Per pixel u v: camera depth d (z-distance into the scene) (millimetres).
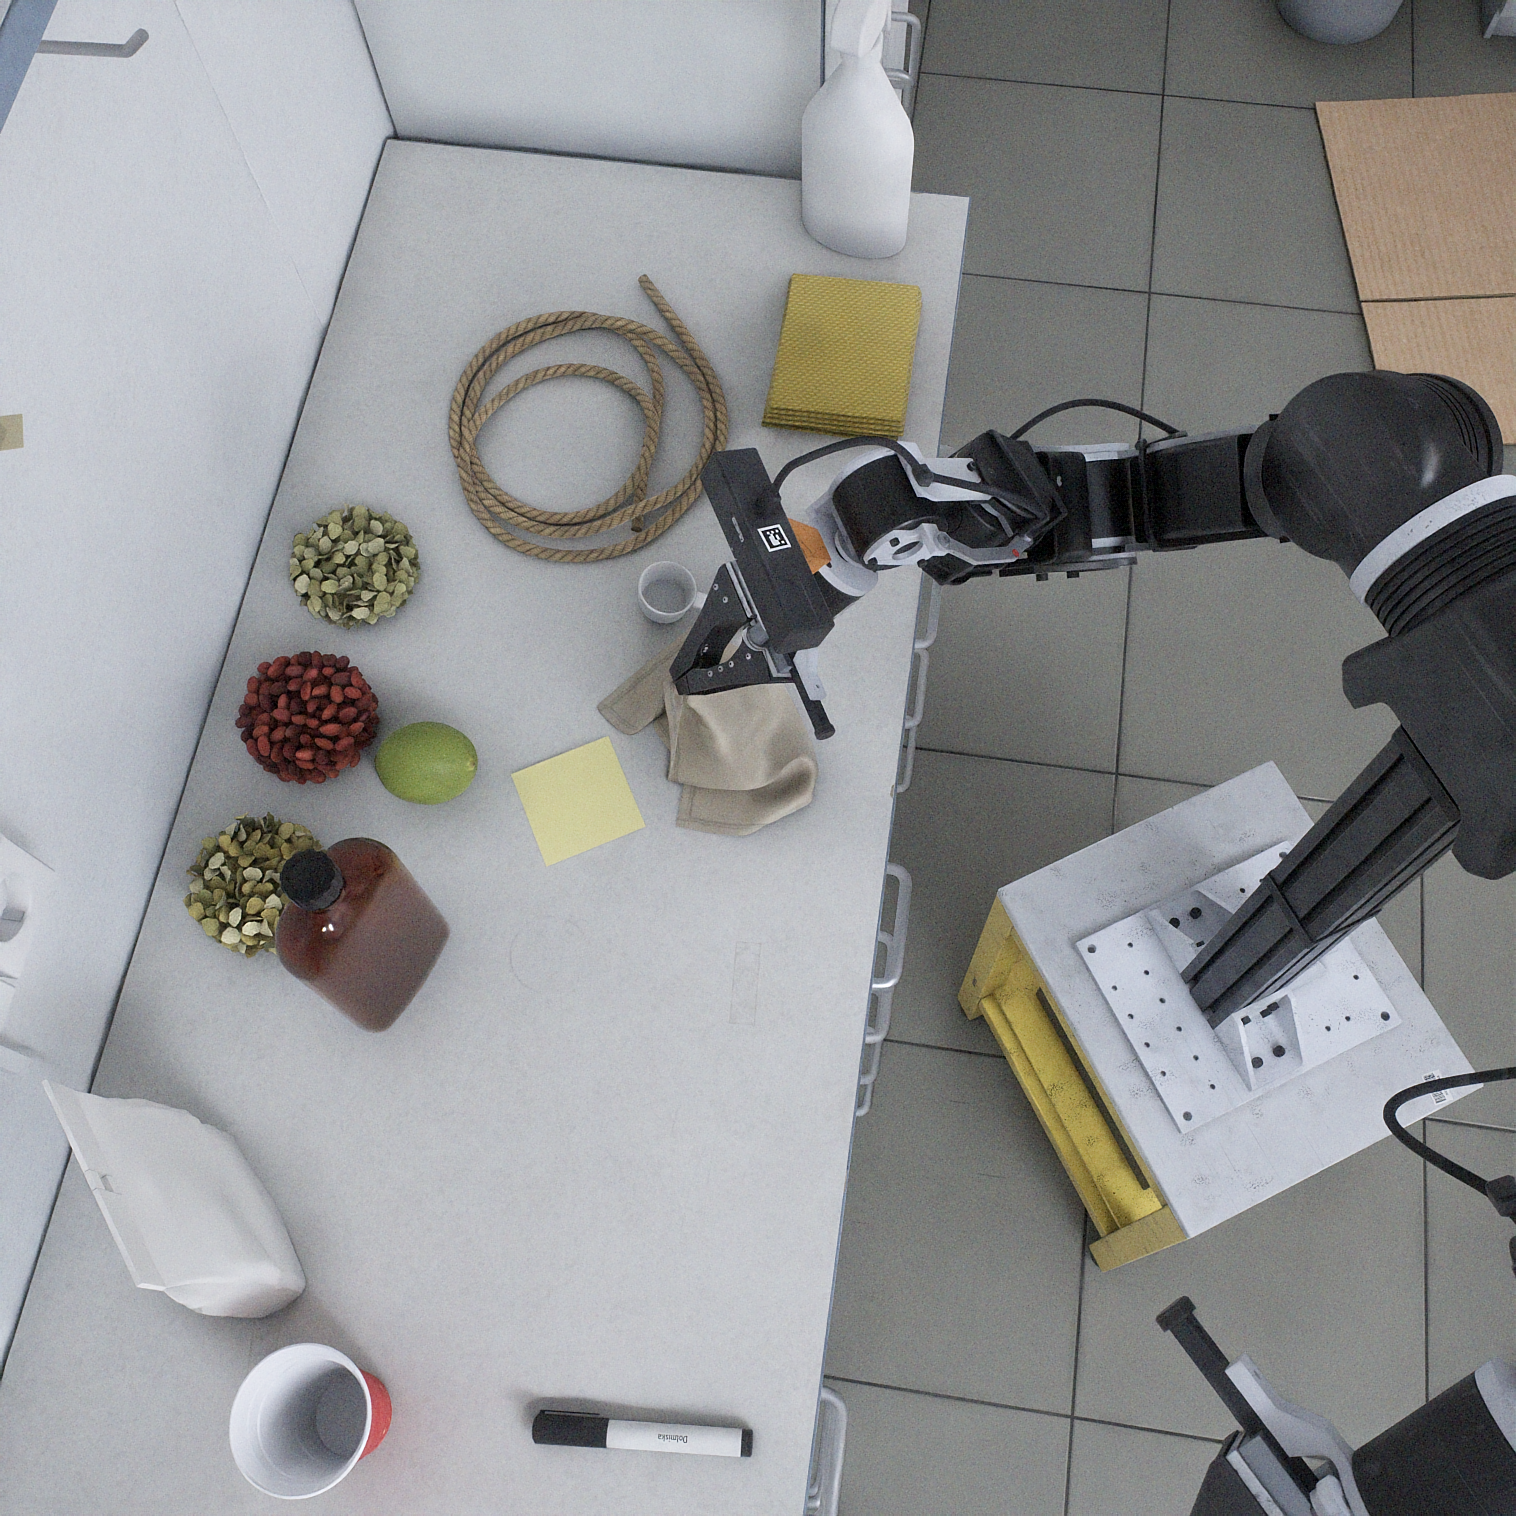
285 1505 944
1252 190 2439
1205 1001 1441
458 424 1231
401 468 1226
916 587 1172
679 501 1197
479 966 1069
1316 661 2125
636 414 1239
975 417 2292
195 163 1034
